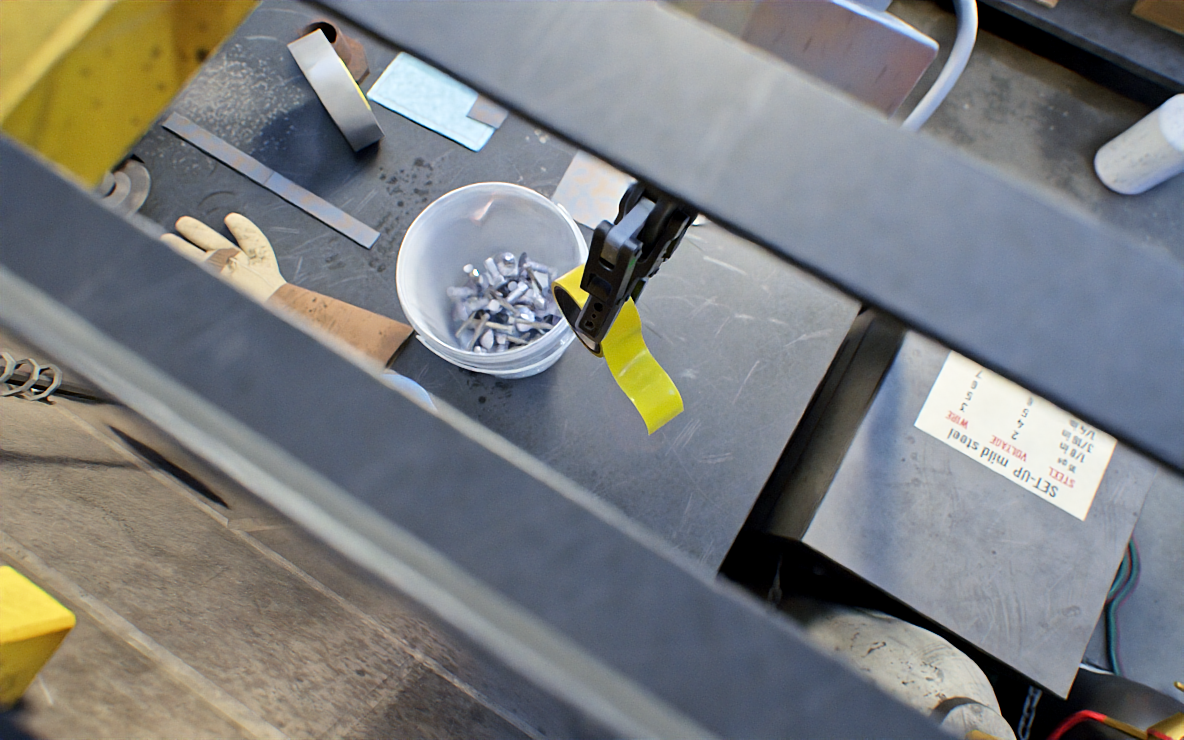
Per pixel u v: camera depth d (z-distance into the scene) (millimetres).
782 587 1107
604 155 119
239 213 818
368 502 105
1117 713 919
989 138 1809
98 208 118
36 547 331
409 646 501
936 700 633
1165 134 1568
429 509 105
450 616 80
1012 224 115
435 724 403
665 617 101
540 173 831
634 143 119
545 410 756
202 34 157
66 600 309
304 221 815
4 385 518
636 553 103
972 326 110
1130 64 1651
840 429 908
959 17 267
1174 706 909
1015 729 1097
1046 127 1818
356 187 827
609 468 740
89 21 133
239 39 881
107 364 95
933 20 1905
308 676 368
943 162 118
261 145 841
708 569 713
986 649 773
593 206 816
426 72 863
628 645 100
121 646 297
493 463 107
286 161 836
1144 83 1852
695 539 721
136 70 147
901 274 113
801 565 914
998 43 1885
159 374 110
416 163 834
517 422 753
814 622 879
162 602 352
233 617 382
